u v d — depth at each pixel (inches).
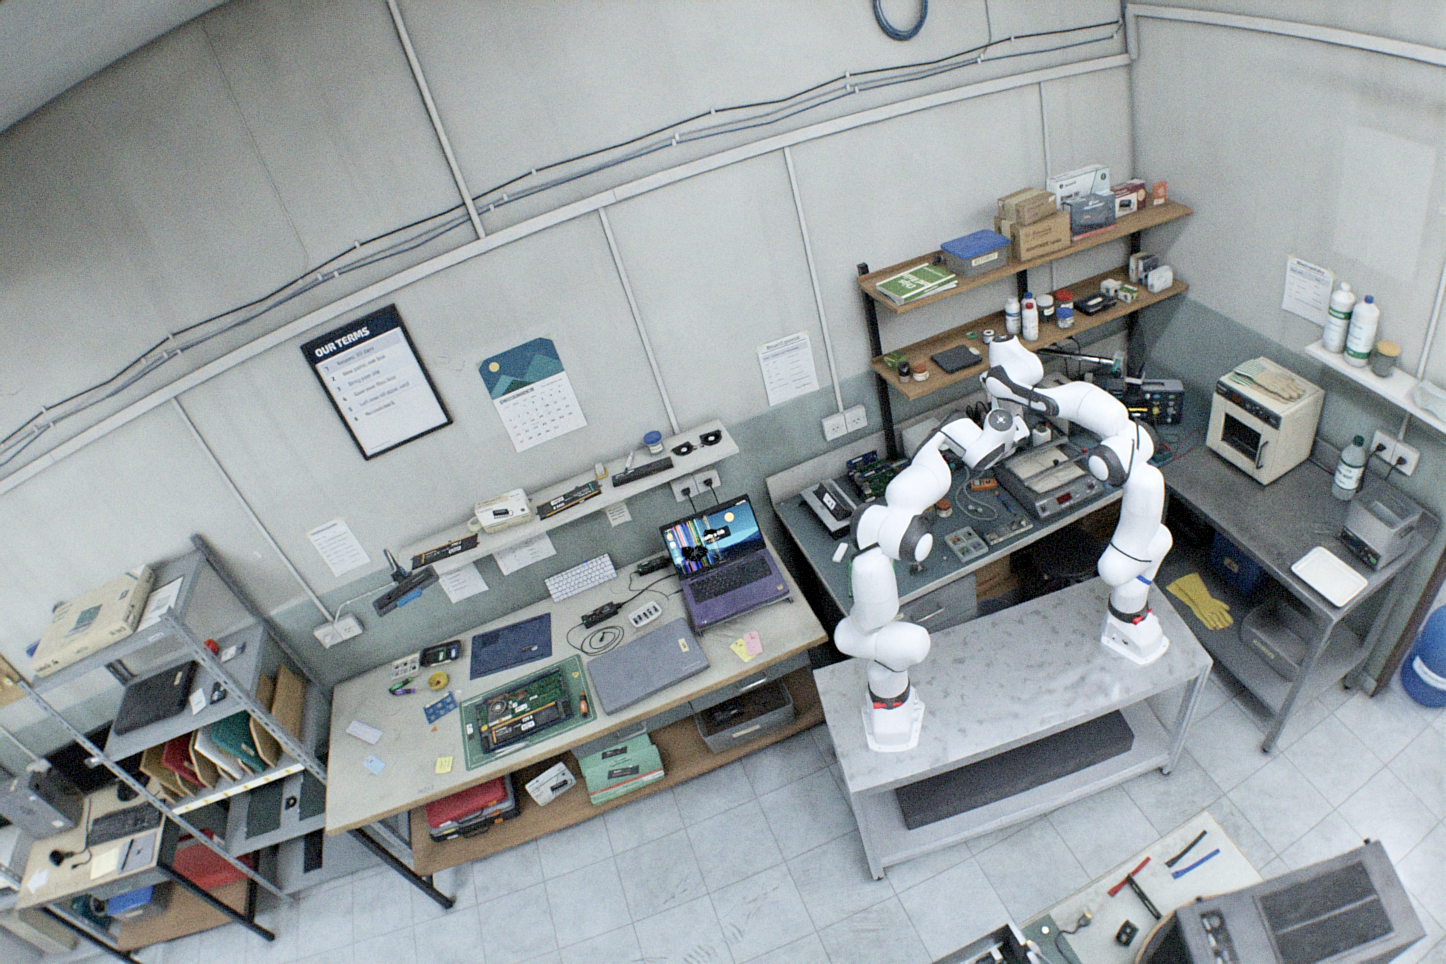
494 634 107.86
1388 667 87.61
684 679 93.58
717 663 94.67
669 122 81.70
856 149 90.55
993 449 77.96
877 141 90.78
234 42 60.81
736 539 104.43
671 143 83.13
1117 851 89.18
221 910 95.30
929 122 91.39
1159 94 92.54
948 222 100.36
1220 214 92.28
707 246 91.53
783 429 110.01
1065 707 80.27
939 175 96.02
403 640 107.48
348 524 94.65
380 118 70.80
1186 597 106.57
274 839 98.87
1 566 77.58
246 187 69.11
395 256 79.35
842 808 105.77
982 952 56.69
